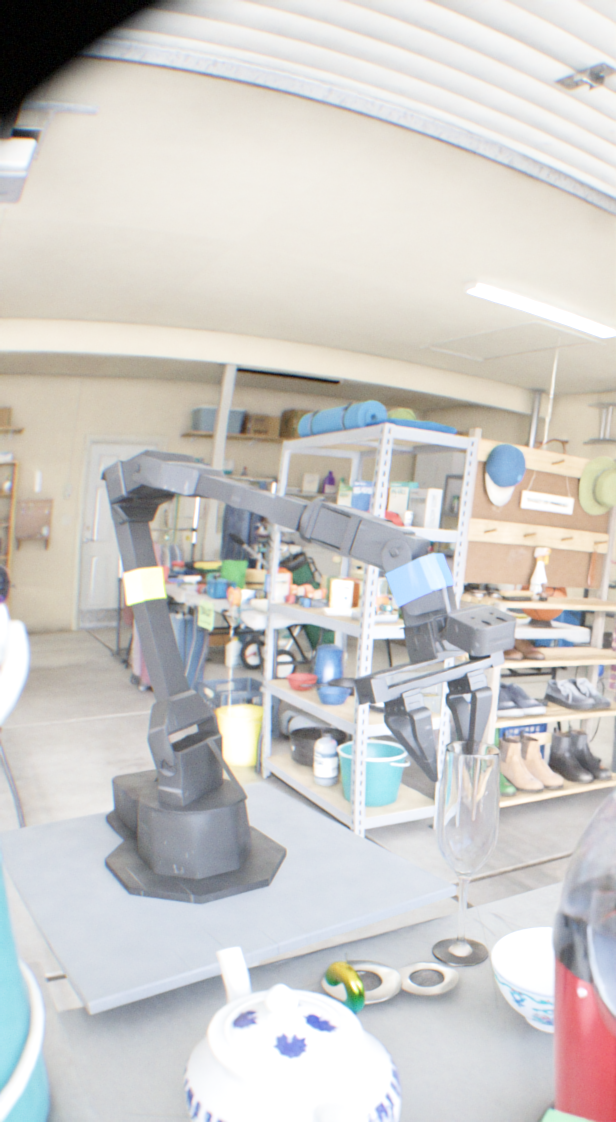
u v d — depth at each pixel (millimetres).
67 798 2776
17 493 5967
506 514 3280
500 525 3252
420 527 2804
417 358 6267
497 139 1630
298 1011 448
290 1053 414
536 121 1512
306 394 8115
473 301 4497
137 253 3100
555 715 3424
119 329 4448
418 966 727
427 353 6063
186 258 3322
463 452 8658
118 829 824
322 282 4032
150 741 716
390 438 2478
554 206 2906
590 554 3706
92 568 6972
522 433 8171
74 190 2137
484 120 1513
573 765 3727
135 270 3367
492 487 3119
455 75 1267
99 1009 525
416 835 3021
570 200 2828
